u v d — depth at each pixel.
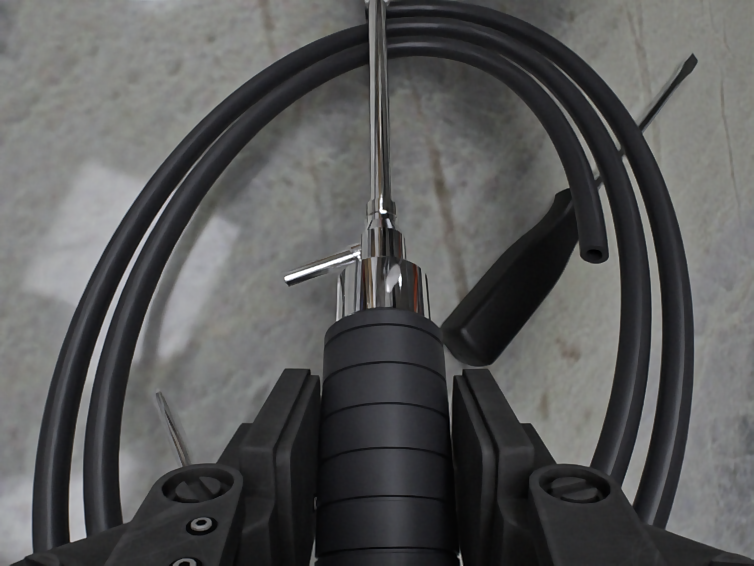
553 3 0.301
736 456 0.325
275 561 0.075
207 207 0.227
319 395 0.113
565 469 0.074
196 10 0.231
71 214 0.208
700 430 0.315
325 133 0.247
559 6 0.302
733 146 0.346
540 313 0.280
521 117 0.286
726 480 0.321
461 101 0.274
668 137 0.324
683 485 0.307
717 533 0.315
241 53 0.237
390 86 0.261
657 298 0.309
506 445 0.076
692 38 0.342
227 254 0.228
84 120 0.212
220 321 0.225
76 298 0.207
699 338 0.320
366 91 0.256
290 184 0.240
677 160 0.325
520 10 0.292
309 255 0.240
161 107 0.223
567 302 0.286
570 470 0.074
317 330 0.239
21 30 0.205
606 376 0.292
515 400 0.271
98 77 0.215
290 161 0.241
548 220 0.266
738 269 0.338
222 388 0.223
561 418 0.279
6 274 0.198
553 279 0.254
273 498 0.077
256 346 0.229
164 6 0.226
